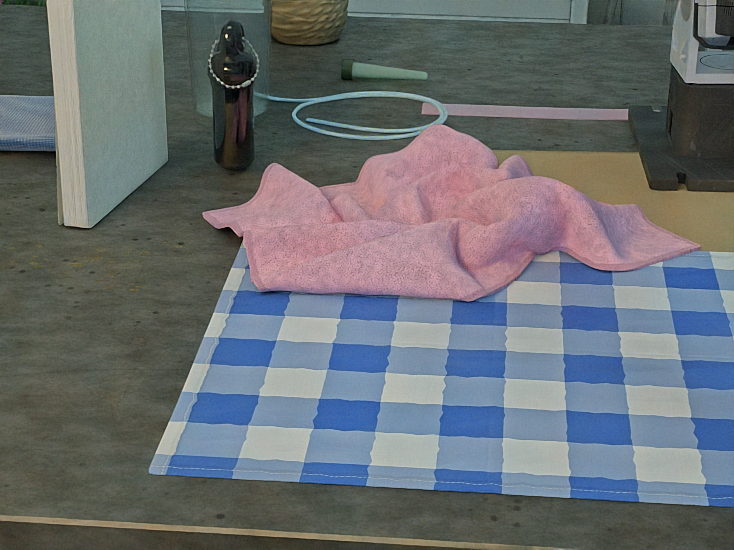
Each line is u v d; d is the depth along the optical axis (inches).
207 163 48.02
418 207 42.36
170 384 34.85
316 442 32.50
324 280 38.79
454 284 38.66
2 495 30.59
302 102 53.64
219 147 46.87
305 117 52.21
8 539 30.08
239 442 32.47
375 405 33.98
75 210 42.83
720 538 29.45
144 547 29.86
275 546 29.58
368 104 53.57
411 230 39.70
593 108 53.39
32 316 37.98
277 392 34.48
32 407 33.83
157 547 29.84
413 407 33.91
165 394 34.42
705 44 46.18
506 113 52.74
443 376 35.25
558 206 40.71
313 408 33.83
